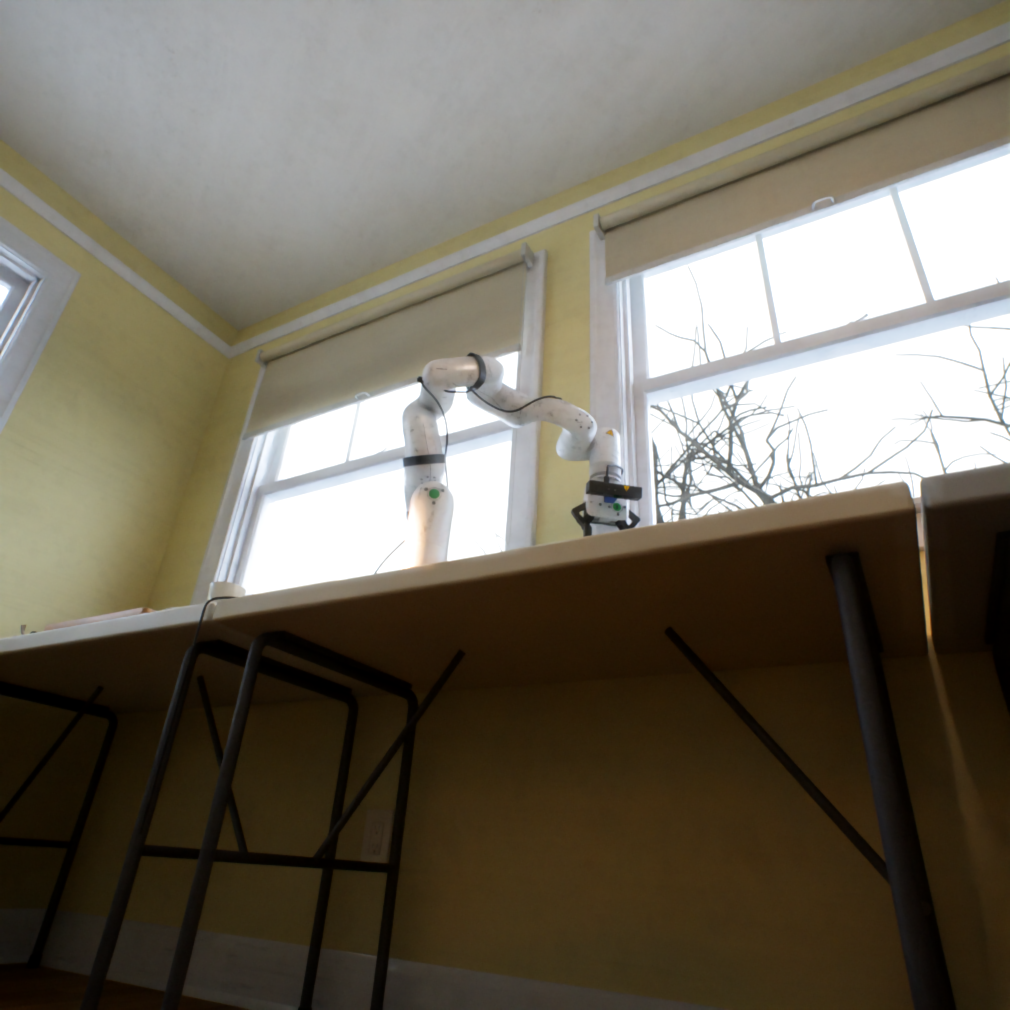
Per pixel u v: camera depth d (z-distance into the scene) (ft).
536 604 3.715
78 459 7.966
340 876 5.359
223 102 7.339
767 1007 3.713
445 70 6.897
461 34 6.589
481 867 4.840
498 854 4.823
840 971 3.633
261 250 9.106
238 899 5.734
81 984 5.666
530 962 4.399
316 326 9.406
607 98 7.040
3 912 6.491
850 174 5.870
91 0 6.544
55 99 7.435
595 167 7.736
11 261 7.831
